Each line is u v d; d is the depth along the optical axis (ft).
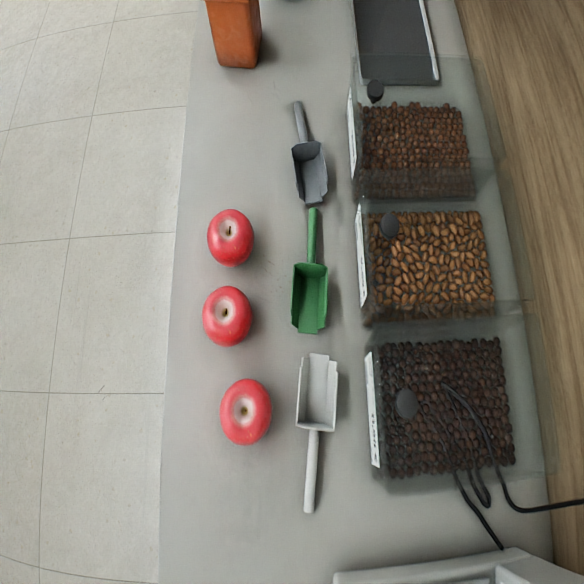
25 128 5.920
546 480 1.806
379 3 2.691
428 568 1.584
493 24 2.206
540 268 1.879
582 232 1.544
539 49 1.764
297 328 1.951
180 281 2.076
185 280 2.078
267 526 1.744
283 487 1.795
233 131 2.356
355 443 1.856
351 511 1.769
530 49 1.843
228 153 2.310
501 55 2.146
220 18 2.170
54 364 4.824
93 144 5.808
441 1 2.736
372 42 2.574
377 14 2.656
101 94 6.097
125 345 4.922
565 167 1.640
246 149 2.320
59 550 4.173
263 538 1.729
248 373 1.943
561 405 1.705
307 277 2.081
